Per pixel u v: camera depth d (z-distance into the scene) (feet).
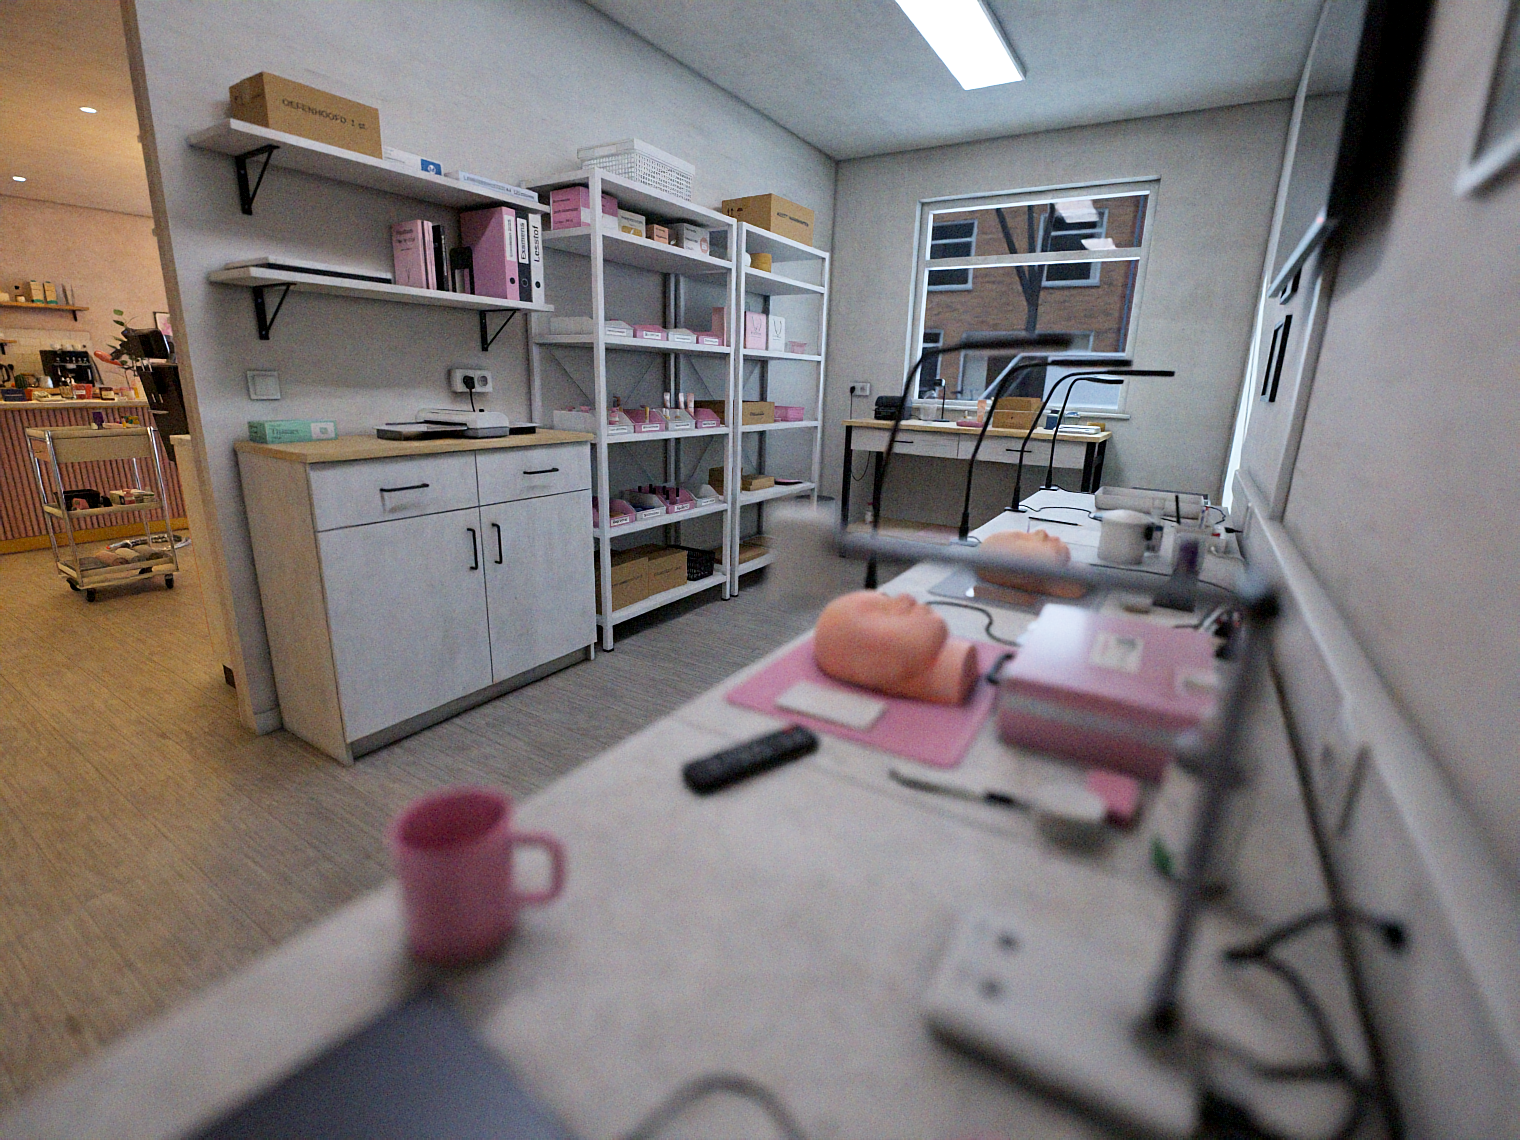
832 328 16.070
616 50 9.516
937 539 13.994
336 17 6.555
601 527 9.015
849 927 1.661
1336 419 3.469
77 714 7.295
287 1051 1.303
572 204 8.331
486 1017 1.394
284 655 6.796
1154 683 2.437
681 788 2.209
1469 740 1.459
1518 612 1.356
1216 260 11.957
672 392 11.546
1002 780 2.305
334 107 6.009
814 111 12.409
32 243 20.108
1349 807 1.715
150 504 11.133
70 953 4.316
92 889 4.862
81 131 14.095
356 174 6.601
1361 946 1.827
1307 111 4.844
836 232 15.539
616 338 8.623
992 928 1.558
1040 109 11.939
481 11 7.776
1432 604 1.805
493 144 8.192
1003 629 3.748
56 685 7.933
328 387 7.083
